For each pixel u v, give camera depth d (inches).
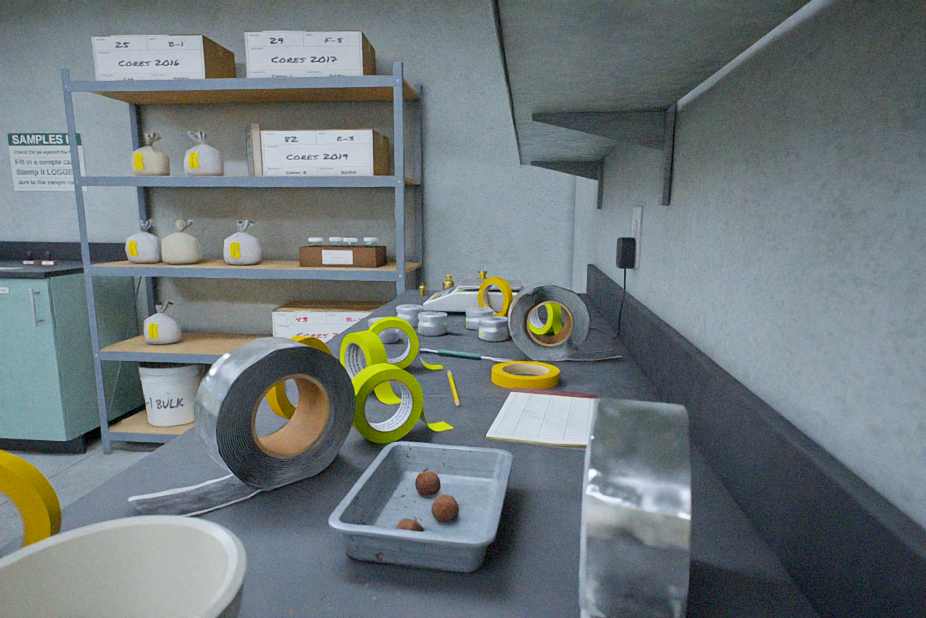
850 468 15.61
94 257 123.50
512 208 112.14
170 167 118.97
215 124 116.30
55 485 98.81
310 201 116.69
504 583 16.75
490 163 111.18
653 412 14.94
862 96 15.51
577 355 43.15
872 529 13.15
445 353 43.02
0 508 91.30
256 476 21.70
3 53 119.02
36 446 112.37
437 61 109.13
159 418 112.33
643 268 43.79
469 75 108.87
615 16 18.43
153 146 107.28
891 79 14.30
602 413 15.10
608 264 62.78
